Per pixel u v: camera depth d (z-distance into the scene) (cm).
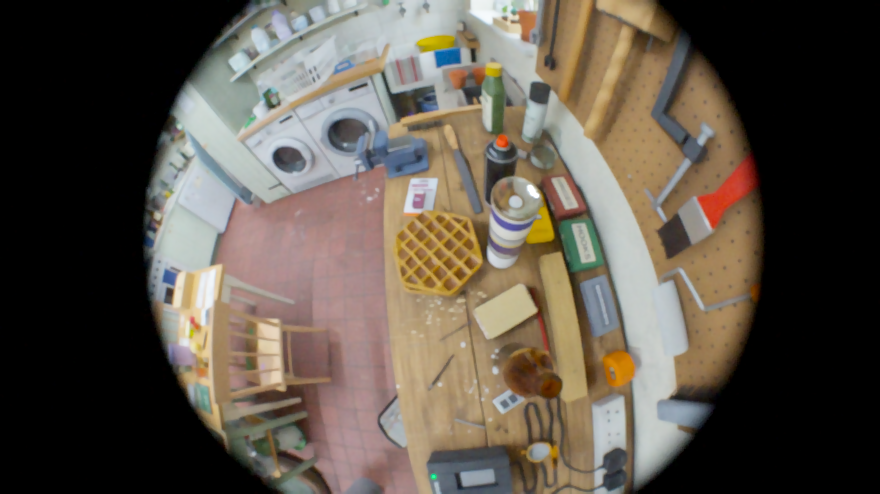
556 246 46.0
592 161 44.0
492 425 32.2
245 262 159.5
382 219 159.8
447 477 23.7
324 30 97.5
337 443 92.9
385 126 143.9
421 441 31.5
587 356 35.6
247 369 75.8
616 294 41.7
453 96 89.4
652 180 24.5
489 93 48.8
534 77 58.8
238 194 152.6
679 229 18.0
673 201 20.8
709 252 15.0
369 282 141.0
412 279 43.2
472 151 59.4
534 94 44.6
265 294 108.4
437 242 45.3
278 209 180.6
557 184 49.0
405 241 46.1
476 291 44.0
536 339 38.7
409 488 78.0
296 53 100.6
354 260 148.5
